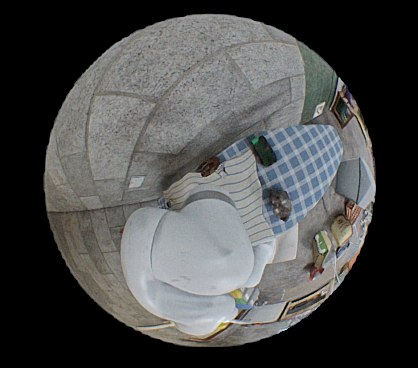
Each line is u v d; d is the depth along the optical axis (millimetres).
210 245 58
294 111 406
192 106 269
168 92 186
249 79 197
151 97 175
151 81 126
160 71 110
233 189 381
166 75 130
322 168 181
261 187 322
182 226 69
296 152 241
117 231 618
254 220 336
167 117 270
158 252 51
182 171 727
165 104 220
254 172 329
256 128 534
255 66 136
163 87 162
